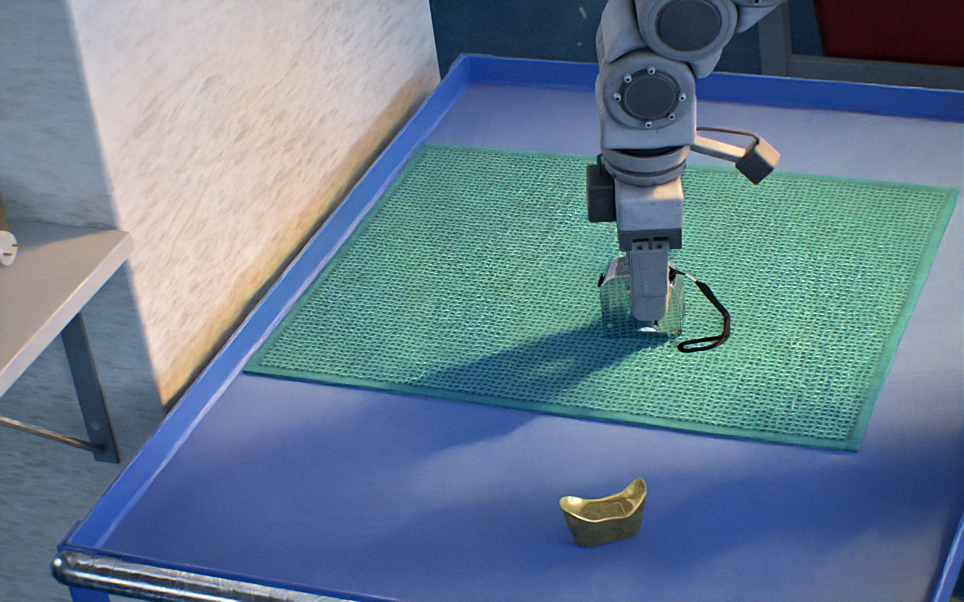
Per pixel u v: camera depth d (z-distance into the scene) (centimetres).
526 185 212.1
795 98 218.9
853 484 169.6
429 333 193.4
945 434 173.3
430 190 213.6
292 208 209.6
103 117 178.3
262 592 153.8
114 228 182.7
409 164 218.2
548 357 188.2
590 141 218.2
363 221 210.3
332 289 201.1
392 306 197.6
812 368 182.2
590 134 219.4
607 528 166.4
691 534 167.2
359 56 219.1
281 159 206.6
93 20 175.4
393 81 226.7
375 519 173.4
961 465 169.8
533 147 218.6
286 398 188.4
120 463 197.5
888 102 215.4
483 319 194.1
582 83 227.0
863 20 353.5
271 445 183.1
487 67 230.2
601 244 201.8
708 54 168.4
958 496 166.8
